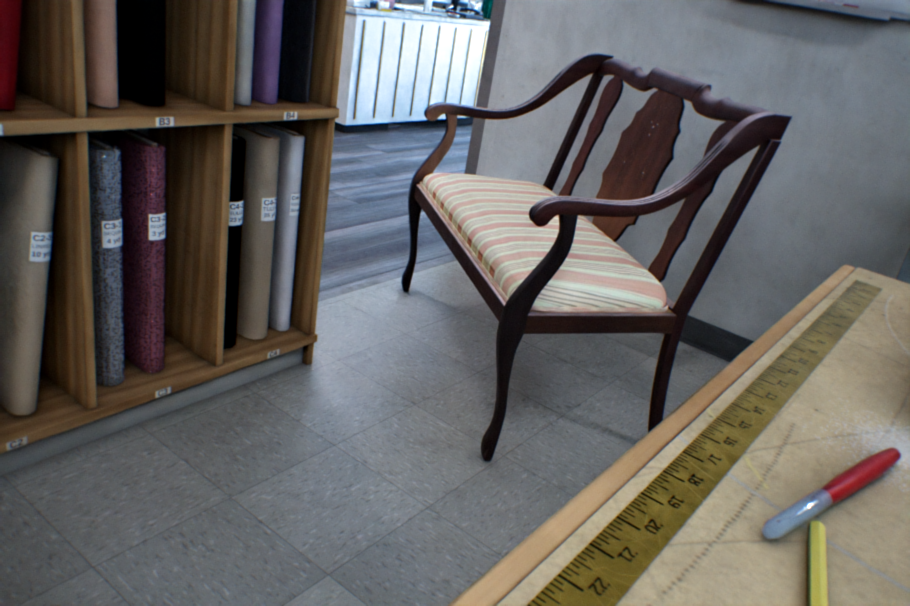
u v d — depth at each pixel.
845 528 0.355
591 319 1.828
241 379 2.034
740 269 2.630
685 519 0.340
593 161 2.873
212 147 1.719
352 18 4.730
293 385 2.088
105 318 1.688
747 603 0.298
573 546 0.312
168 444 1.765
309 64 1.853
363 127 5.157
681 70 2.596
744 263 2.617
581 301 1.828
